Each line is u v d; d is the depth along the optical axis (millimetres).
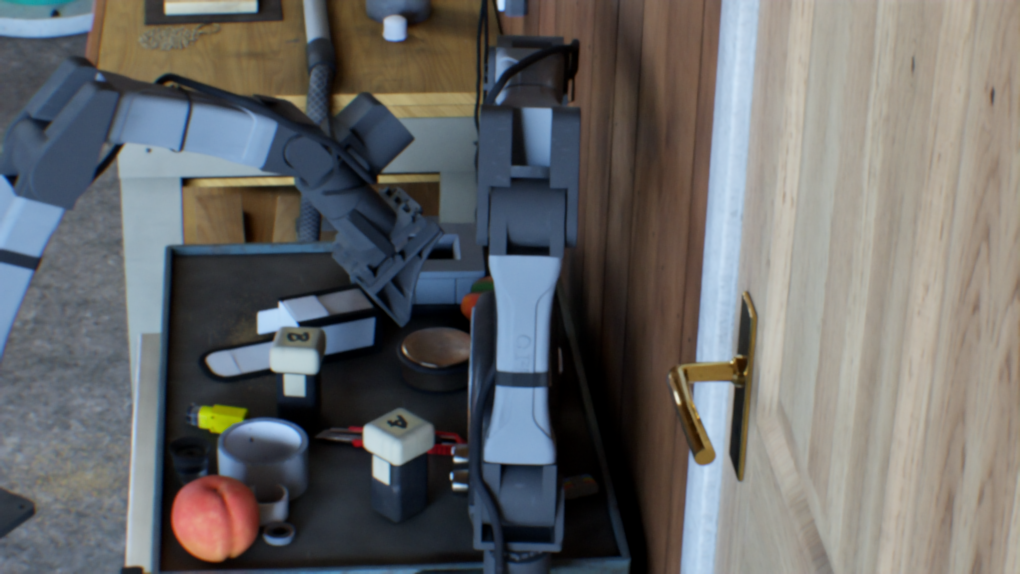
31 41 5837
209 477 2325
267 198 4632
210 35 3637
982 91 1272
